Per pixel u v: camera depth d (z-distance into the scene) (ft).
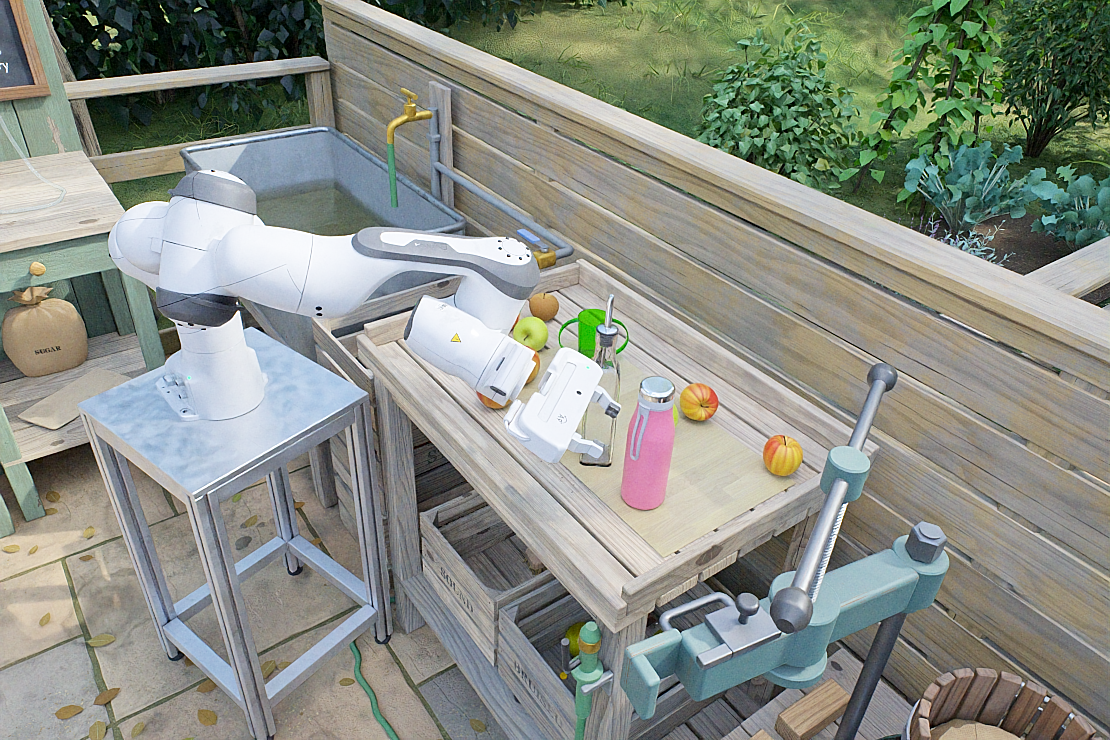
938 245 4.310
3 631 6.696
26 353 8.155
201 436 4.956
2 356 8.606
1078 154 18.884
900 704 4.935
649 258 5.925
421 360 5.307
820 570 2.982
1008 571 4.320
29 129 7.790
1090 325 3.665
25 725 6.034
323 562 6.851
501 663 5.647
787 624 2.216
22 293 8.110
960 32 14.244
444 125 7.426
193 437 4.945
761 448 4.714
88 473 8.275
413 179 8.807
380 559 6.232
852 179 16.877
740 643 2.912
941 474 4.482
